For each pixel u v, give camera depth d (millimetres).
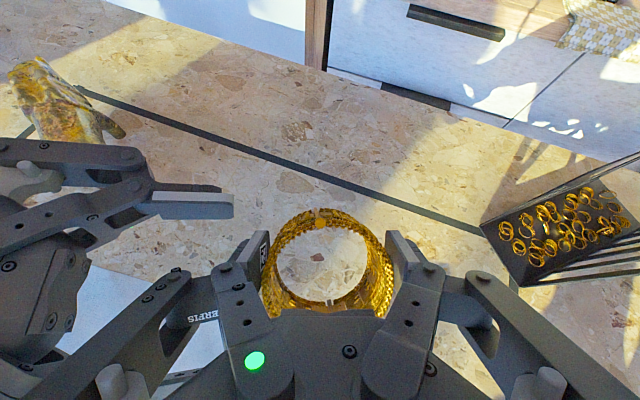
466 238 352
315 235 337
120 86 420
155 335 79
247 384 50
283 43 729
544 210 376
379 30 439
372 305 139
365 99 452
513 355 74
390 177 385
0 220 95
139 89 420
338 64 521
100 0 512
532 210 376
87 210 107
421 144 418
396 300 77
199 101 420
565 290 332
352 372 61
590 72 396
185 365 265
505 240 351
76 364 63
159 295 88
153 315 79
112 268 300
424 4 375
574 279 263
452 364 285
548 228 360
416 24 413
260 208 347
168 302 85
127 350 69
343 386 58
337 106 439
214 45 481
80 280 113
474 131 440
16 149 113
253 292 81
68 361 64
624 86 398
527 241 353
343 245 334
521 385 64
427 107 456
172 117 401
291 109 428
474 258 341
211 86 436
